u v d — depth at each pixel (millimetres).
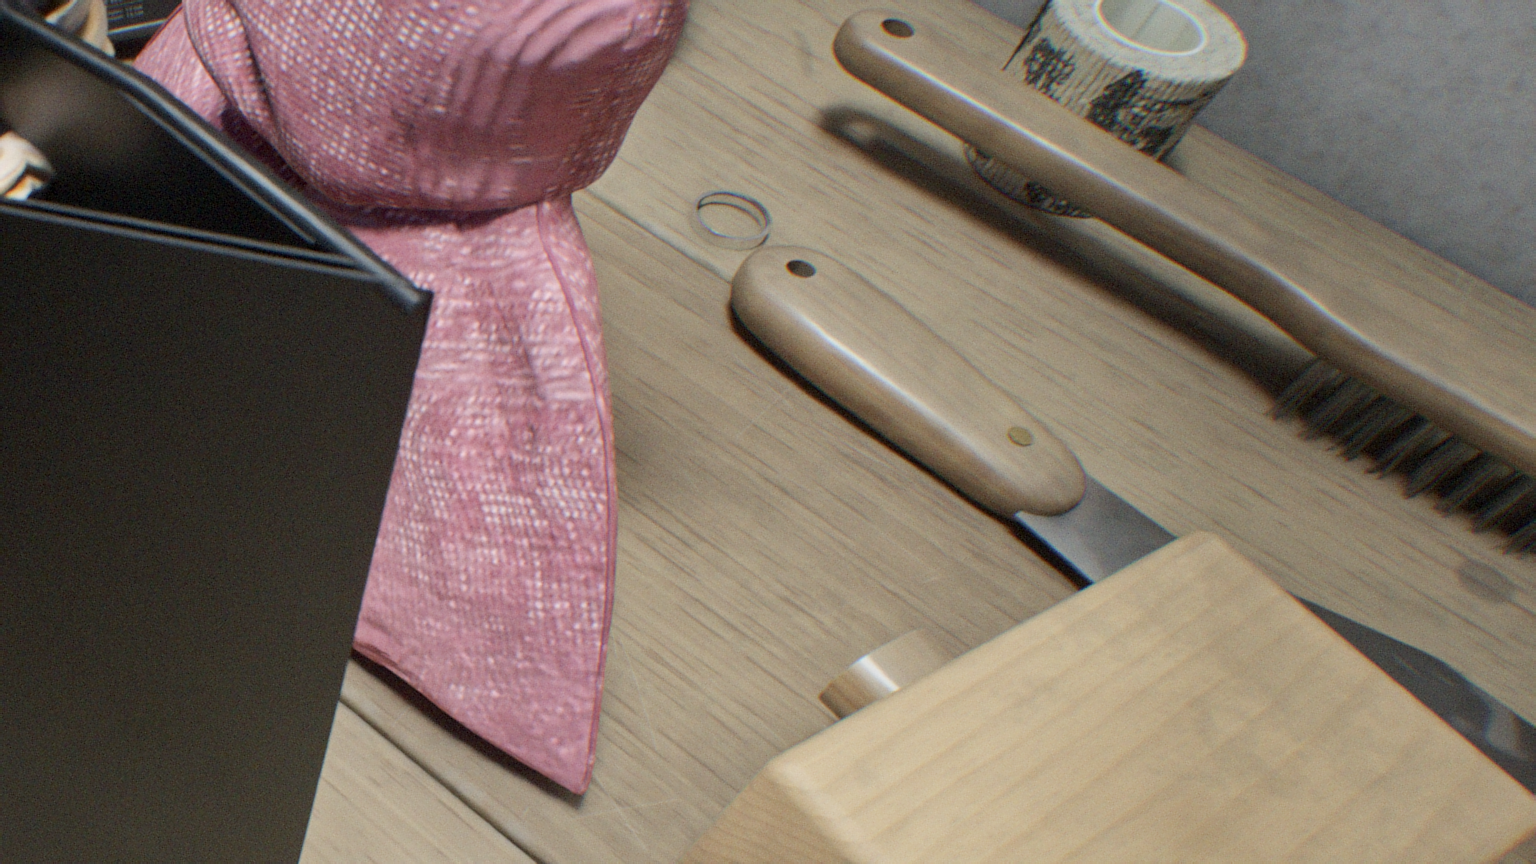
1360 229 491
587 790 346
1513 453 399
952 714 292
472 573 318
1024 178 474
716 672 368
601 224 454
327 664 161
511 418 305
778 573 387
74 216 116
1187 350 450
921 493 407
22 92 131
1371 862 283
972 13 536
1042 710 295
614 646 369
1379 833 287
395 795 341
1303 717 300
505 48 260
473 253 298
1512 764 376
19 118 135
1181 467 423
